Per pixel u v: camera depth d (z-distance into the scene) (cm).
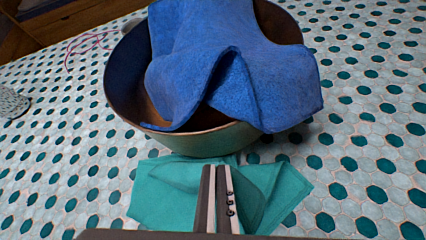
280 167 22.9
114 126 35.5
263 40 25.3
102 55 51.5
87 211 27.1
